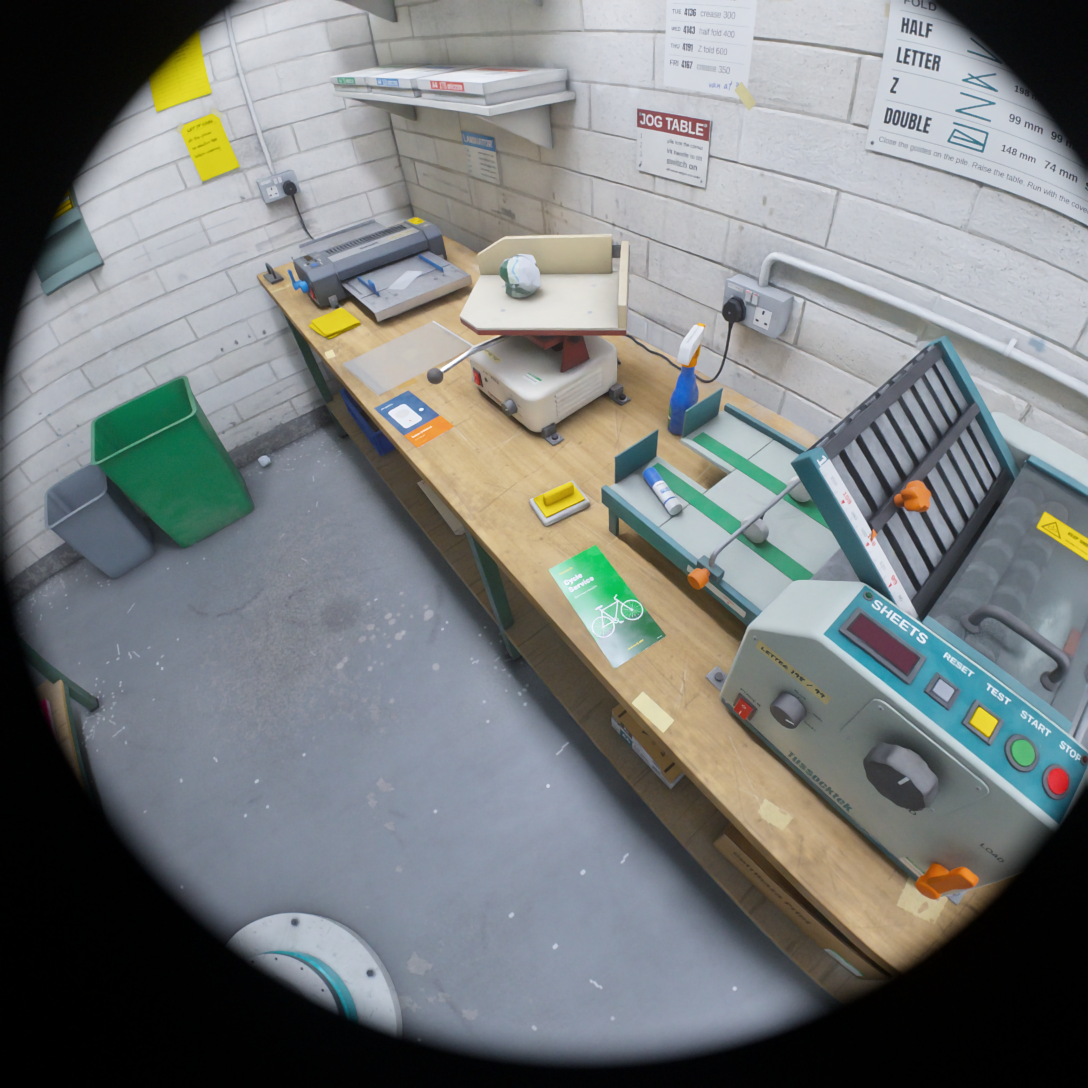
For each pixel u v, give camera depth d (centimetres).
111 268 160.3
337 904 118.4
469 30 133.7
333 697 159.0
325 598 185.2
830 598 50.8
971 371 81.9
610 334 100.6
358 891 120.9
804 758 59.8
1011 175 62.2
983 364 79.6
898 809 49.0
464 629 174.5
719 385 123.6
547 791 138.4
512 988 105.6
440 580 188.8
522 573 89.0
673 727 70.1
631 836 129.4
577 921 116.0
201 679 163.2
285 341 220.6
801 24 73.0
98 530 177.9
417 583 188.3
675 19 88.6
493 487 103.6
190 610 182.7
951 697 41.2
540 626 150.2
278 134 174.8
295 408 240.6
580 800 136.4
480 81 106.4
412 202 221.3
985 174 65.0
